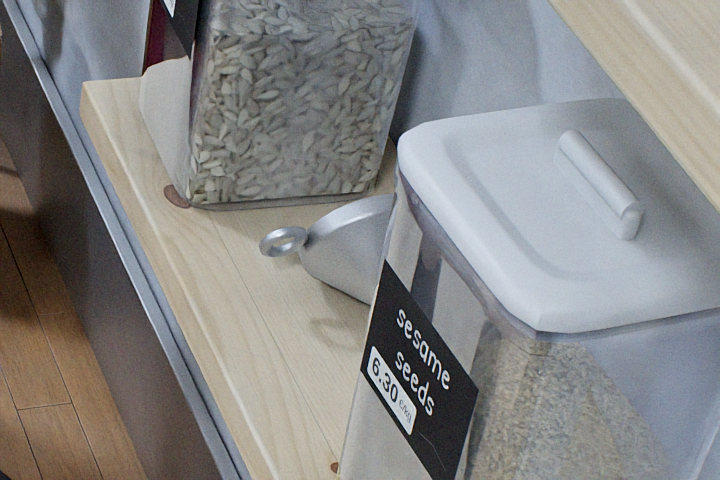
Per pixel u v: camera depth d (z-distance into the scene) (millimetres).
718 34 489
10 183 1781
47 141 1688
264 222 1012
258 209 1020
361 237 934
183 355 1455
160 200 1016
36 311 1655
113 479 1518
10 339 1625
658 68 486
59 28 1671
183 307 968
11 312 1650
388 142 1078
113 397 1583
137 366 1515
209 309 956
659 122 488
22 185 1781
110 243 1548
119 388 1565
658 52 486
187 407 1414
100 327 1597
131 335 1521
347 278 945
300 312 962
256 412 905
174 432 1447
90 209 1589
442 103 1026
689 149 477
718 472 823
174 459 1454
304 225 1014
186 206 1015
